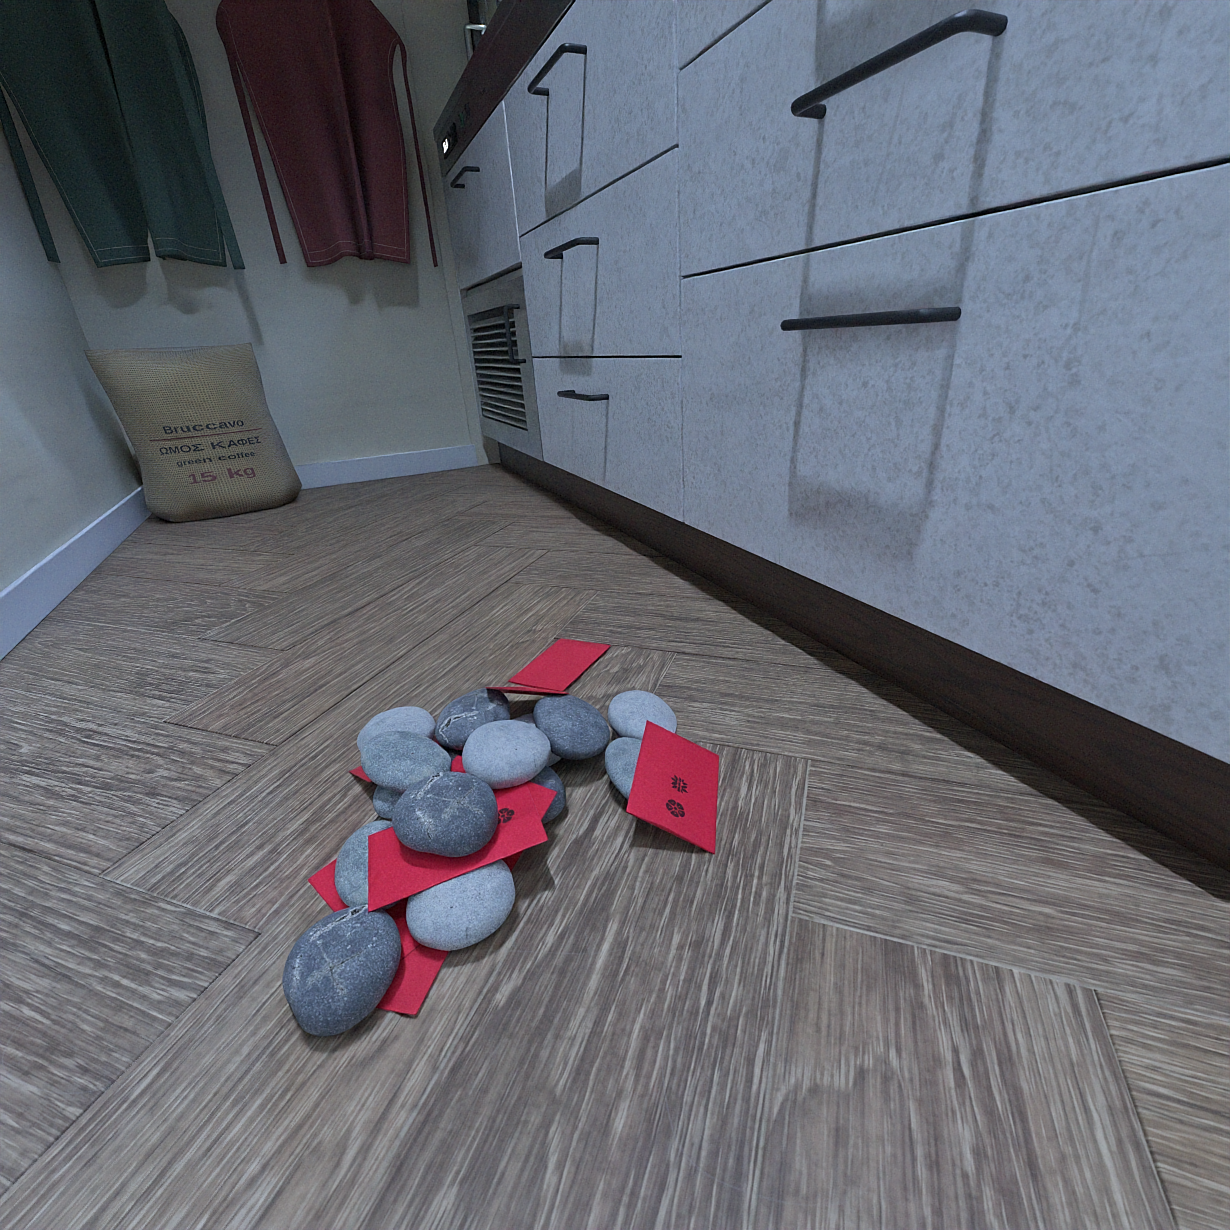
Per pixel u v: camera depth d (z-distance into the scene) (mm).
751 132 590
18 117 1326
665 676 699
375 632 854
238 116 1473
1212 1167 275
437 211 1716
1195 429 339
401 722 548
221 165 1492
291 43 1430
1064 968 362
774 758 554
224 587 1060
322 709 675
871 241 498
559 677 702
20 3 1238
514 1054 335
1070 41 350
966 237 428
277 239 1560
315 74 1471
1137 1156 280
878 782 517
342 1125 309
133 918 432
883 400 523
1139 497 370
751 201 612
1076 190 366
